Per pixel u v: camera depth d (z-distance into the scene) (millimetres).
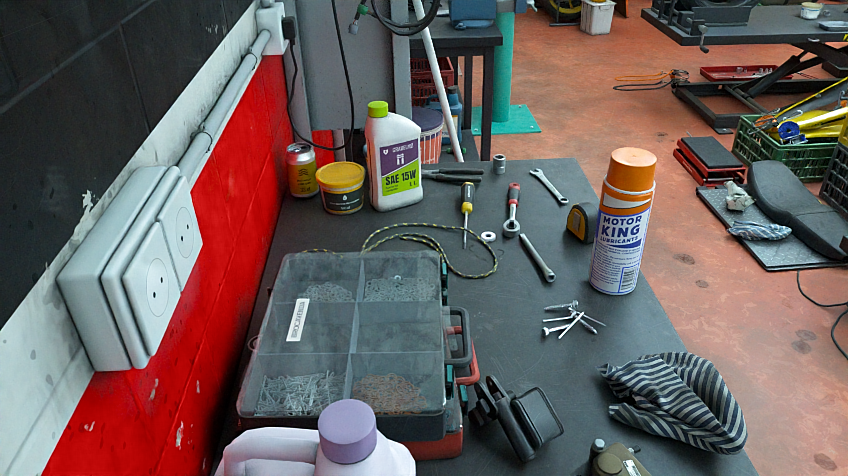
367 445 496
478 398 830
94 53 547
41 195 456
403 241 1243
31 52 450
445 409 745
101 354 509
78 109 516
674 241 2755
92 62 543
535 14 6192
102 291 478
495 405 800
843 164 2875
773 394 1999
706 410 792
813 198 2868
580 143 3631
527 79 4579
